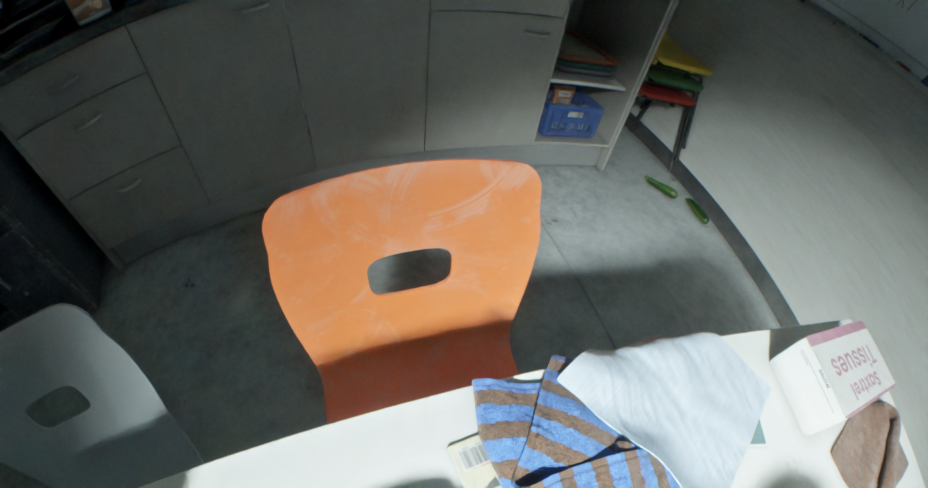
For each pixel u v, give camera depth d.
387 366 0.645
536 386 0.351
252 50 0.681
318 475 0.339
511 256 0.493
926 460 0.735
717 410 0.356
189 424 1.129
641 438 0.328
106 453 0.582
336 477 0.339
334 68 0.816
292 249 0.407
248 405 1.142
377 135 1.118
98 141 0.738
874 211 0.659
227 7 0.539
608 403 0.337
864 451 0.345
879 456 0.334
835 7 0.424
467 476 0.335
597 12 0.867
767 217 1.099
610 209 1.373
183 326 1.212
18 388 0.392
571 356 1.188
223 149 0.978
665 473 0.316
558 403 0.334
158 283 1.263
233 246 1.295
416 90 0.958
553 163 1.425
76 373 0.422
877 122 0.515
